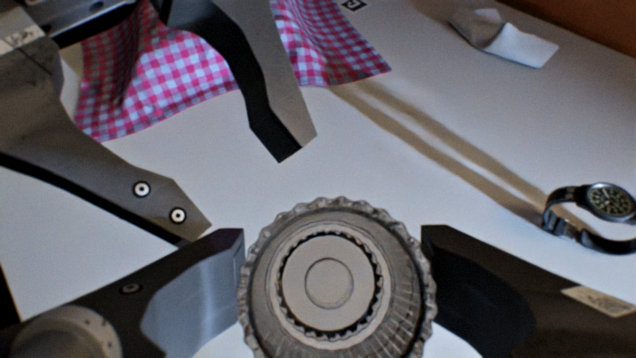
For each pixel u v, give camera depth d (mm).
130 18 697
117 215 150
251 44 162
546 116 544
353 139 538
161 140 557
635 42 599
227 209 479
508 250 427
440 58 634
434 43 660
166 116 584
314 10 738
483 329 113
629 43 605
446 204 467
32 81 127
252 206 480
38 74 128
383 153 520
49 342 65
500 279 105
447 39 664
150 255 447
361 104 579
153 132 567
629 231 433
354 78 614
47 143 125
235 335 388
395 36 678
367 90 597
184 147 546
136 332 86
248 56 166
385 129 546
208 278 124
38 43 130
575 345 77
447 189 480
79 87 639
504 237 437
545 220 426
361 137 539
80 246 459
